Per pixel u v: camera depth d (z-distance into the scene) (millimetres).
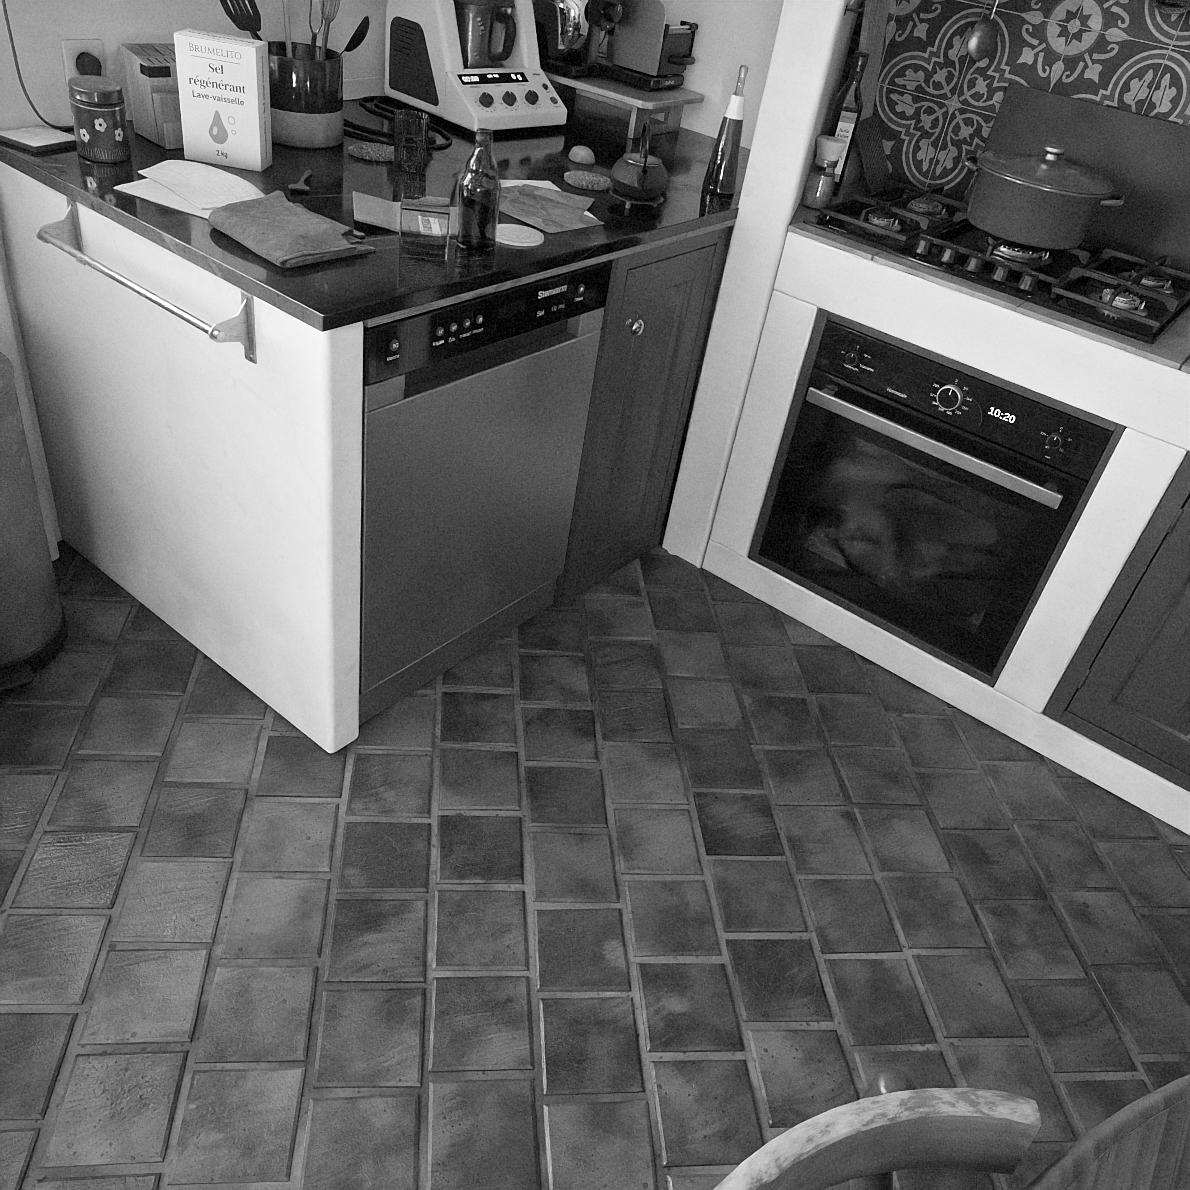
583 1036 1521
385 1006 1512
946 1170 1438
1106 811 2078
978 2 2230
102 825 1699
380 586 1775
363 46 2357
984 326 1906
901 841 1930
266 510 1680
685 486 2503
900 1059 1566
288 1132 1351
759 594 2492
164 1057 1406
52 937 1524
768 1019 1590
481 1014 1524
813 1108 1483
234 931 1575
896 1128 670
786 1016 1597
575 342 1899
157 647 2057
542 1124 1412
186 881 1633
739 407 2320
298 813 1774
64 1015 1432
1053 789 2108
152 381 1745
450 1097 1419
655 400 2257
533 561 2158
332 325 1390
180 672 2010
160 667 2013
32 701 1893
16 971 1474
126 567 2121
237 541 1782
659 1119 1437
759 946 1694
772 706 2189
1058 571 2004
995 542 2308
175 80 1845
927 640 2271
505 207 1868
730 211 2097
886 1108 667
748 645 2357
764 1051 1544
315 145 2003
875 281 2002
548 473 2040
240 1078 1398
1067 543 1975
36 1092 1345
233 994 1493
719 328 2265
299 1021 1474
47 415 2067
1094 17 2110
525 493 2007
